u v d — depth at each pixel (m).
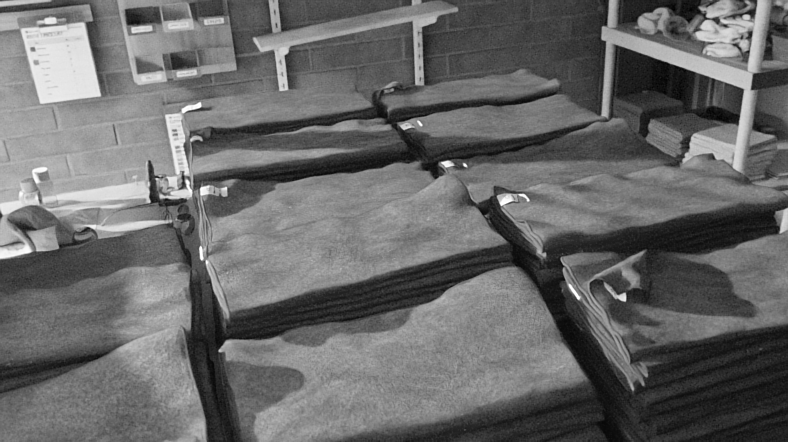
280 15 3.027
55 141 2.956
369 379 0.850
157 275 1.041
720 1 2.669
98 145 3.012
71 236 1.553
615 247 1.067
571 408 0.850
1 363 0.871
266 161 1.361
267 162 1.357
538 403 0.826
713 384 0.857
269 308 0.936
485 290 0.958
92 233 1.625
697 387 0.849
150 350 0.865
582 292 0.941
